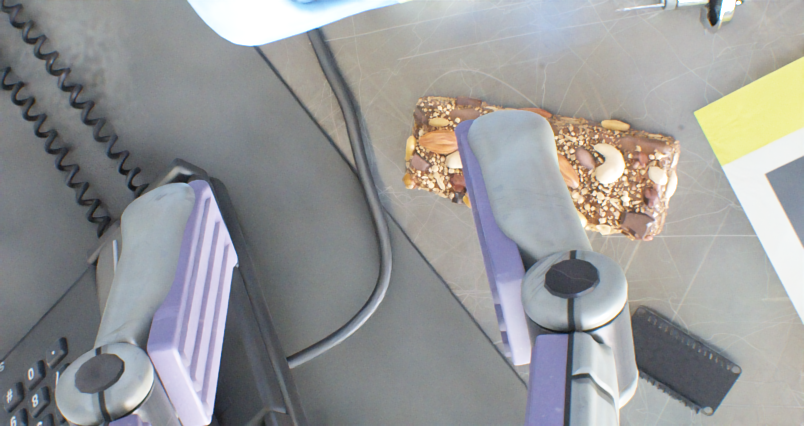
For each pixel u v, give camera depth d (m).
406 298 0.487
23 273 0.560
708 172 0.436
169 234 0.149
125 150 0.522
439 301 0.482
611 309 0.118
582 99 0.449
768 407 0.442
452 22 0.463
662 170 0.424
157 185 0.487
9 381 0.530
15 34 0.539
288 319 0.510
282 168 0.499
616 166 0.426
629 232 0.433
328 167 0.491
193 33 0.504
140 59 0.516
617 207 0.432
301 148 0.494
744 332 0.441
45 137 0.538
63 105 0.535
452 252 0.479
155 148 0.521
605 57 0.443
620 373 0.124
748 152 0.426
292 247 0.503
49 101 0.538
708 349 0.440
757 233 0.428
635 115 0.442
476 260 0.476
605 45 0.442
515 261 0.128
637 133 0.435
